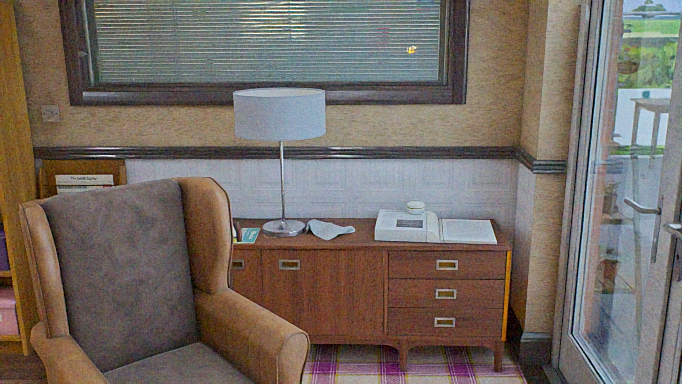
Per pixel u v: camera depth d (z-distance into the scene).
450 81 2.977
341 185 3.132
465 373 2.889
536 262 2.855
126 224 2.170
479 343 2.867
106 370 2.160
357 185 3.129
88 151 3.123
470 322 2.831
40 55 3.028
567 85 2.645
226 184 3.156
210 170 3.141
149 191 2.226
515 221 3.129
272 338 1.976
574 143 2.639
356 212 3.165
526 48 2.921
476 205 3.129
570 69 2.628
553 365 2.922
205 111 3.065
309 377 2.868
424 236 2.772
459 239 2.768
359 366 2.957
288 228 2.911
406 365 2.907
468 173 3.089
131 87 3.052
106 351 2.151
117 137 3.117
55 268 1.899
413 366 2.953
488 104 2.998
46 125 3.117
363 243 2.776
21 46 3.021
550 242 2.827
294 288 2.824
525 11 2.881
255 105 2.626
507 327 3.212
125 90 3.054
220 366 2.120
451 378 2.849
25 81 3.064
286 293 2.832
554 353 2.907
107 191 2.153
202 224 2.254
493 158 3.045
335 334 2.879
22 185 3.029
